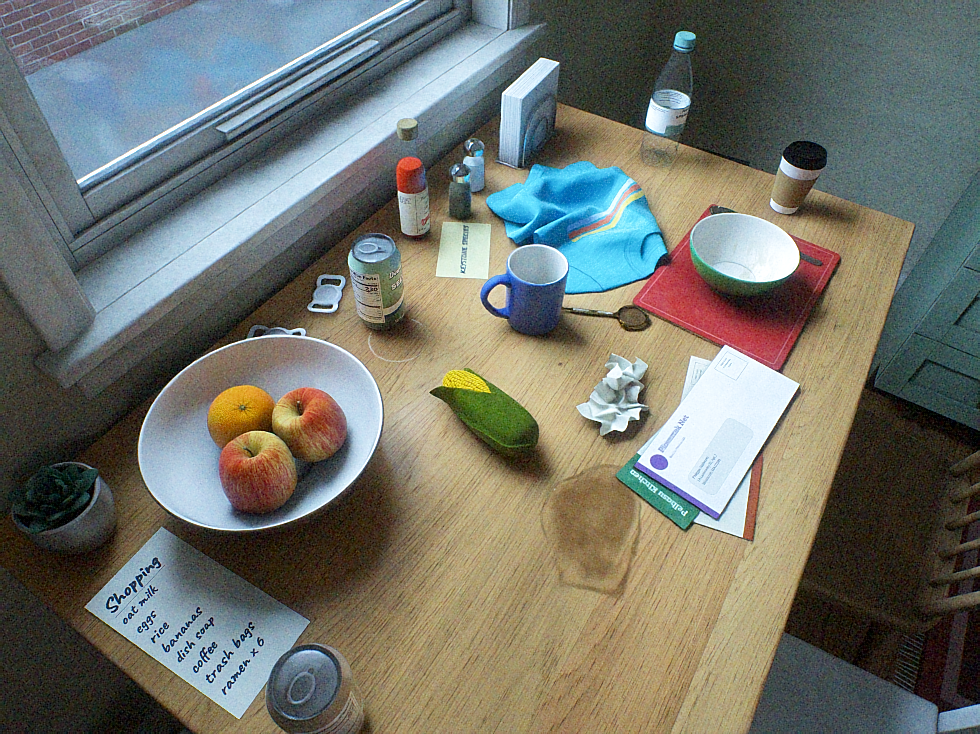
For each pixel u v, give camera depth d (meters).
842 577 1.002
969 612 1.423
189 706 0.591
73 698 0.976
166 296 0.754
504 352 0.875
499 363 0.862
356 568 0.680
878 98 1.729
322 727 0.490
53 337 0.682
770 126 1.928
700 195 1.114
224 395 0.707
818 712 0.879
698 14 1.835
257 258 0.898
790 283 0.970
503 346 0.882
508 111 1.076
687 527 0.720
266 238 0.852
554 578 0.679
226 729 0.581
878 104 1.738
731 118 1.975
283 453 0.668
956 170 1.738
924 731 0.866
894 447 1.158
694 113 2.026
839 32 1.679
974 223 1.462
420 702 0.600
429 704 0.599
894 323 1.825
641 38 1.865
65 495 0.638
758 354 0.878
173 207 0.853
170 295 0.757
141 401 0.846
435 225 1.041
